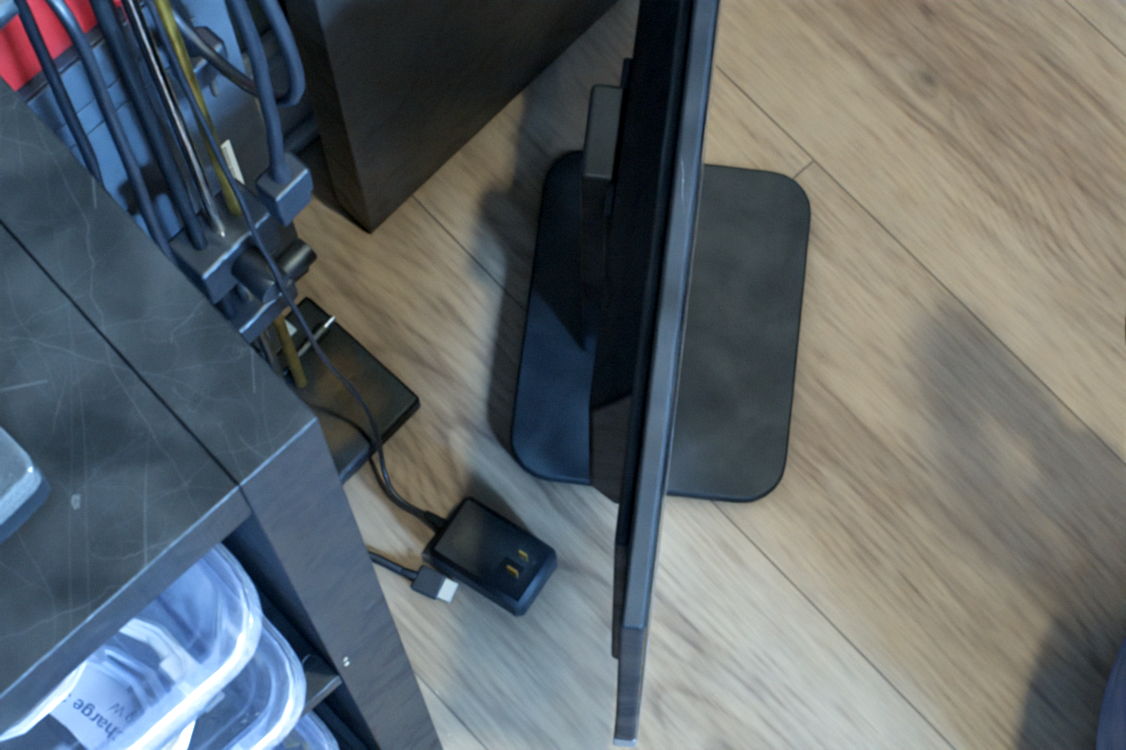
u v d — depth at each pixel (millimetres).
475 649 1648
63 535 885
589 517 1674
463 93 1667
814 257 1728
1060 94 1764
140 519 887
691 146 1268
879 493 1678
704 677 1642
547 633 1651
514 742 1630
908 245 1731
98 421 898
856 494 1678
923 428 1691
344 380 1558
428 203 1742
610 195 1394
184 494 889
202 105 1229
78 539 885
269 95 1176
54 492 890
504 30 1641
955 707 1634
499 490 1680
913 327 1713
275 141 1229
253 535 1016
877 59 1773
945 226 1735
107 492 890
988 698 1636
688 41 1313
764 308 1704
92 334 907
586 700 1638
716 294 1707
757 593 1658
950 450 1687
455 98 1662
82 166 927
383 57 1512
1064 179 1745
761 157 1751
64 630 875
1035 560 1663
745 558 1665
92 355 905
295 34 1467
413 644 1649
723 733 1630
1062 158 1749
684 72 1308
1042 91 1765
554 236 1720
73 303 912
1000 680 1639
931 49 1775
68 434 896
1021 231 1733
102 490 890
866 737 1629
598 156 1396
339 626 1160
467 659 1646
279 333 1566
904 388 1700
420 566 1665
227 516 905
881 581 1660
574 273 1712
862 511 1674
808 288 1722
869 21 1782
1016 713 1633
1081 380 1701
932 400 1697
